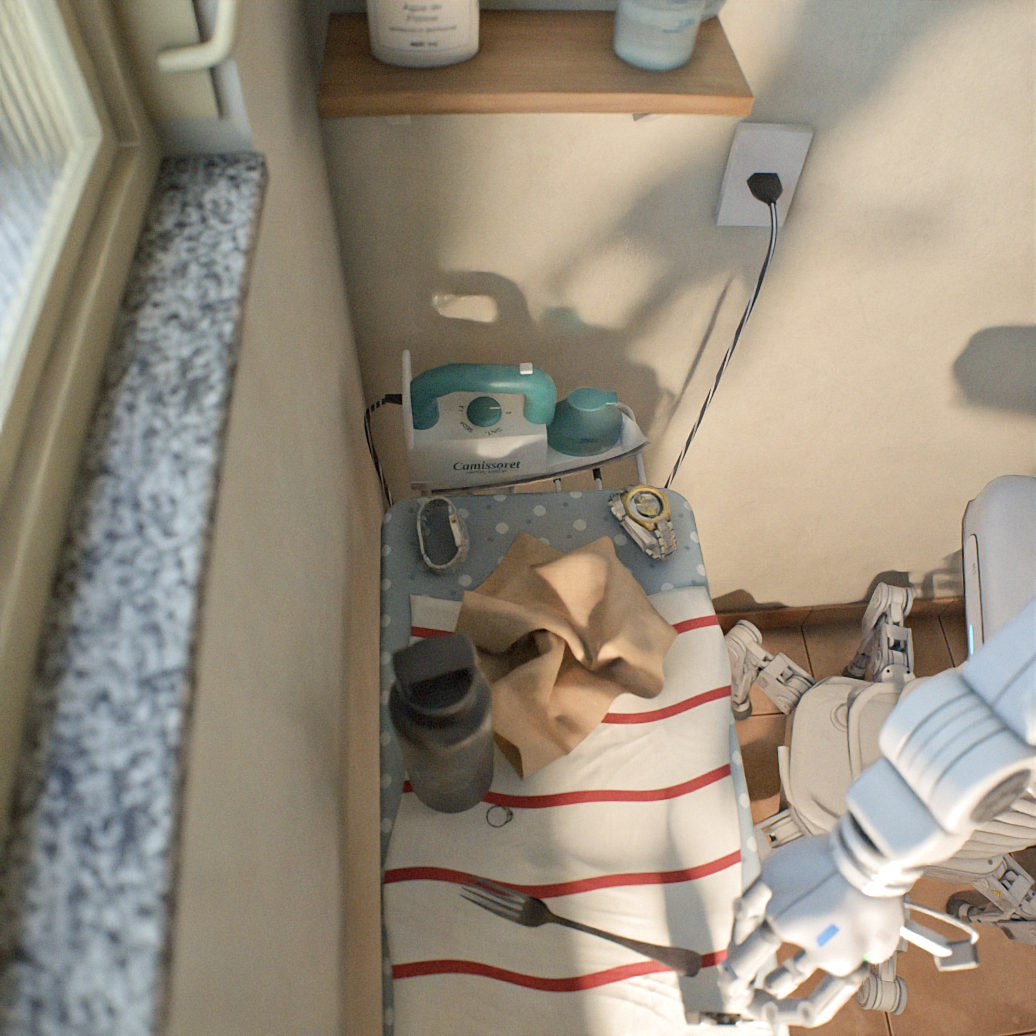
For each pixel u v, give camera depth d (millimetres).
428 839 738
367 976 837
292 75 625
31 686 322
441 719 569
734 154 824
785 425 1228
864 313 1041
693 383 1137
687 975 658
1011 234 939
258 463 500
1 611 307
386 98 619
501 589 822
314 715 646
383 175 831
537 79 636
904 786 503
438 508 916
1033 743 453
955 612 1830
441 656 539
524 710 769
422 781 668
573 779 771
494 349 1057
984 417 1241
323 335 771
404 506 915
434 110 632
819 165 851
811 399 1181
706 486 1349
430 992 672
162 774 307
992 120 808
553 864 731
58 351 375
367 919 871
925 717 482
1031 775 468
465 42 632
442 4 598
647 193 873
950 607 1804
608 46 667
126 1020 263
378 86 624
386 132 790
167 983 278
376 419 1153
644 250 938
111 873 287
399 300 976
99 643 333
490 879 723
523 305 998
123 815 298
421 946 691
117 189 436
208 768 371
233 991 378
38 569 333
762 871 570
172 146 491
